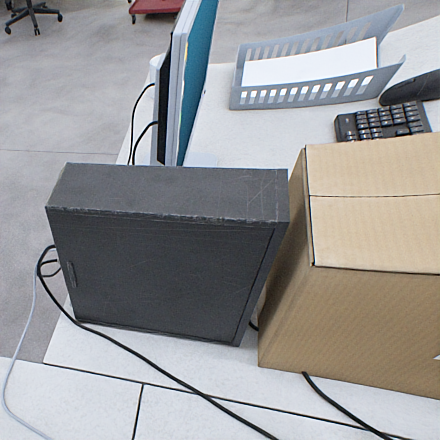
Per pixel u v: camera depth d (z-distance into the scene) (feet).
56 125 8.830
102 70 10.219
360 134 3.024
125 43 11.024
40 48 11.631
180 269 1.752
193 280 1.791
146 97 4.031
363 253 1.399
